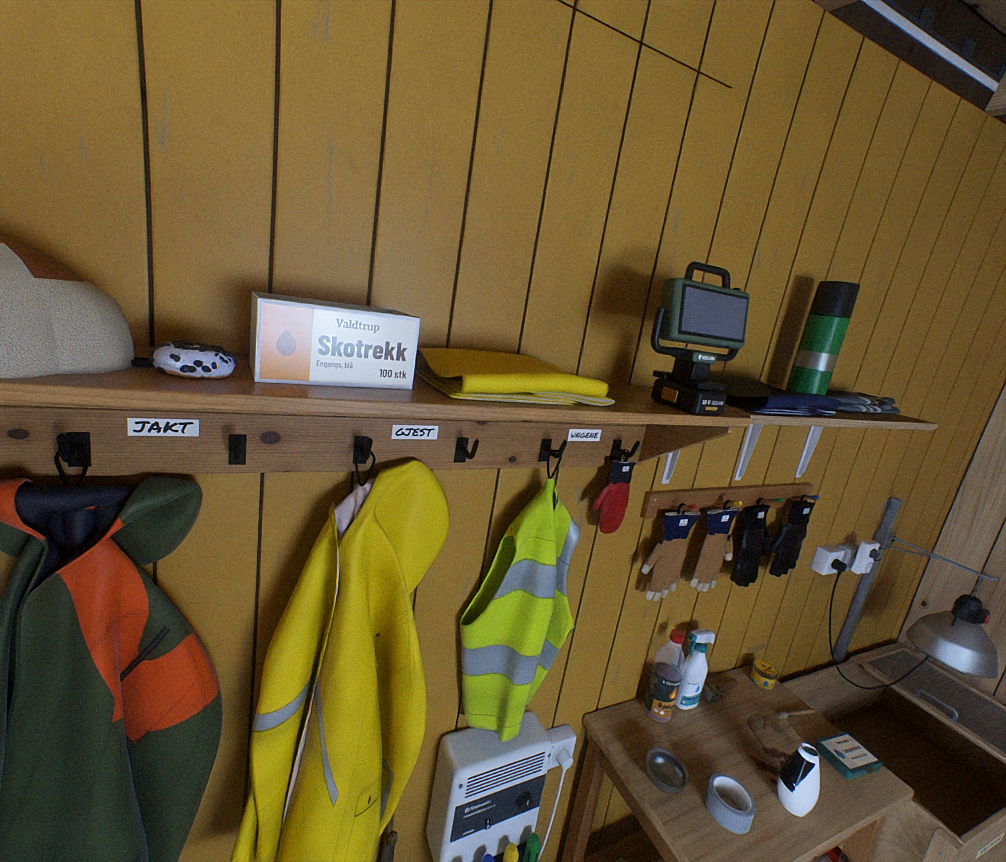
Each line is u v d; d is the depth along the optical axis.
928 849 1.338
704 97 0.972
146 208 0.652
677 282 0.808
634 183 0.958
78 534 0.666
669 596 1.380
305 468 0.814
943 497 1.972
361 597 0.811
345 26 0.688
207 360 0.551
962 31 1.245
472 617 1.069
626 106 0.905
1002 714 1.799
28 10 0.565
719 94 0.985
